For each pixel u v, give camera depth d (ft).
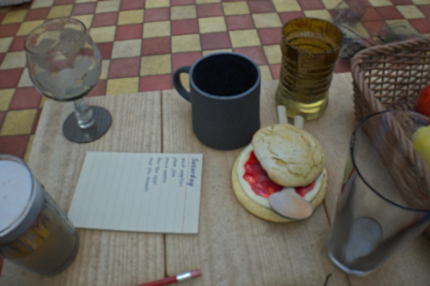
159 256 1.184
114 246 1.206
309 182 1.276
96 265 1.151
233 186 1.359
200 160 1.470
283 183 1.250
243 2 7.405
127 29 6.738
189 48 6.275
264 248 1.205
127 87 5.563
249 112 1.426
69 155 1.501
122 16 7.077
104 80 5.687
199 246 1.213
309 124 1.627
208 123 1.440
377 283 1.091
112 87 5.565
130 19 6.989
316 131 1.595
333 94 1.767
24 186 0.922
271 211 1.258
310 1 7.435
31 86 5.606
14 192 0.910
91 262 1.158
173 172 1.427
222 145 1.497
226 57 1.551
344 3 7.392
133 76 5.755
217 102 1.347
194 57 6.094
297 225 1.267
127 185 1.381
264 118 1.658
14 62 6.057
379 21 6.895
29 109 5.225
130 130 1.609
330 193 1.362
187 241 1.227
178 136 1.584
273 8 7.229
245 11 7.145
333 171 1.437
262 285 1.108
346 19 6.937
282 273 1.136
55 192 1.363
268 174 1.279
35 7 7.464
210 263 1.167
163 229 1.246
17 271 1.114
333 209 1.310
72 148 1.529
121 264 1.158
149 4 7.398
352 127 1.608
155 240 1.228
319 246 1.203
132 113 1.686
